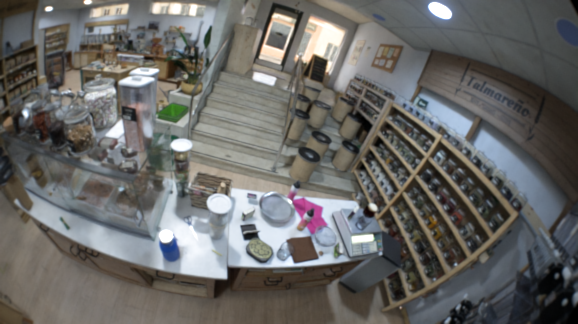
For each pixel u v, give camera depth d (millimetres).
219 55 2770
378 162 2850
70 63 3504
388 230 1925
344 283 1633
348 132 3204
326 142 2651
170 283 1069
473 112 1193
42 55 1223
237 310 1202
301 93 3223
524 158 625
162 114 2144
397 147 2154
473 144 1253
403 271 1501
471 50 1016
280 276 1134
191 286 1118
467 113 1350
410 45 2212
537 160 449
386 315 1386
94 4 2765
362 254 1075
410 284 1362
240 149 2775
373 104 2843
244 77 3203
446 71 1559
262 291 1424
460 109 1452
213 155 2528
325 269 1191
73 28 2898
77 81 3161
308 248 1063
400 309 1456
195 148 2512
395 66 2777
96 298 682
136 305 861
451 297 952
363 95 3181
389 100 2402
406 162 1942
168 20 4145
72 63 3802
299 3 4216
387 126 2822
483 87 1045
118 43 4178
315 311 1364
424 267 1286
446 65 1550
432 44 1624
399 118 2489
